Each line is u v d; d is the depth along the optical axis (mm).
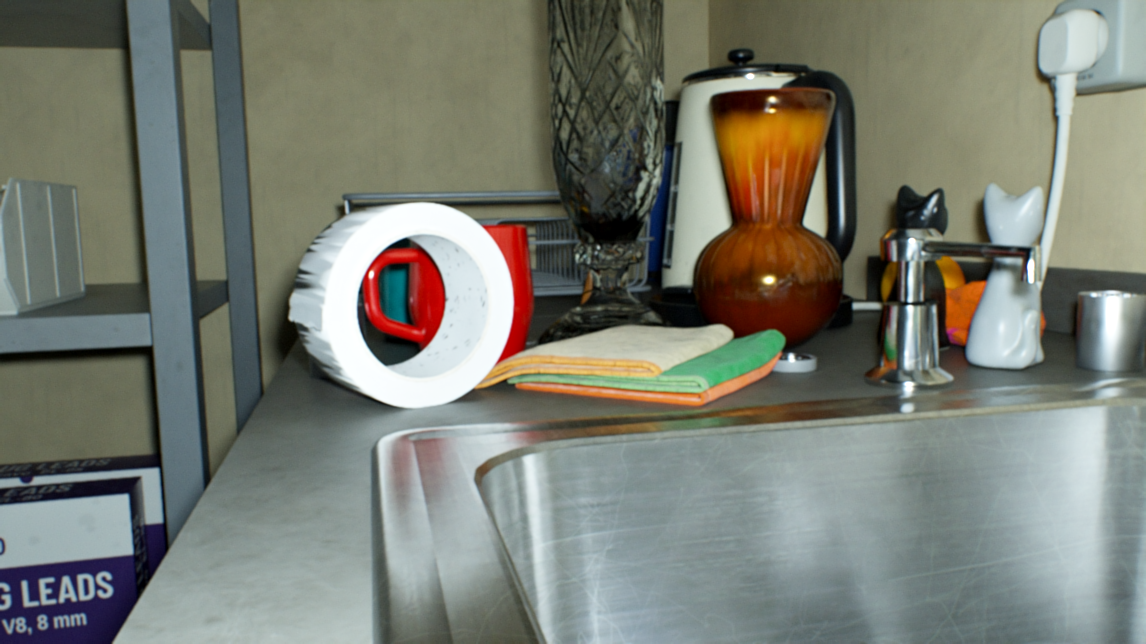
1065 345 637
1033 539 440
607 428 407
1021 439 436
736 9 1310
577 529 389
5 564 855
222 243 1292
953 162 843
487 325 493
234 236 1255
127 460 1000
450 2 1324
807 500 413
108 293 1069
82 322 804
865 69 983
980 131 804
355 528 289
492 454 367
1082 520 445
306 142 1302
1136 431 446
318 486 336
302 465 365
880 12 949
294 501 318
